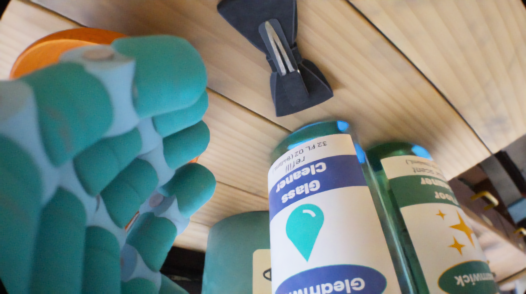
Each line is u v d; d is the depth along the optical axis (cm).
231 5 13.8
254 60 17.4
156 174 7.9
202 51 16.7
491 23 15.1
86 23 14.8
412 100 20.2
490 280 15.2
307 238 15.5
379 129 22.6
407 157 21.7
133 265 7.0
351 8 14.9
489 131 23.0
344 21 15.5
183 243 40.5
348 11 15.0
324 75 18.4
